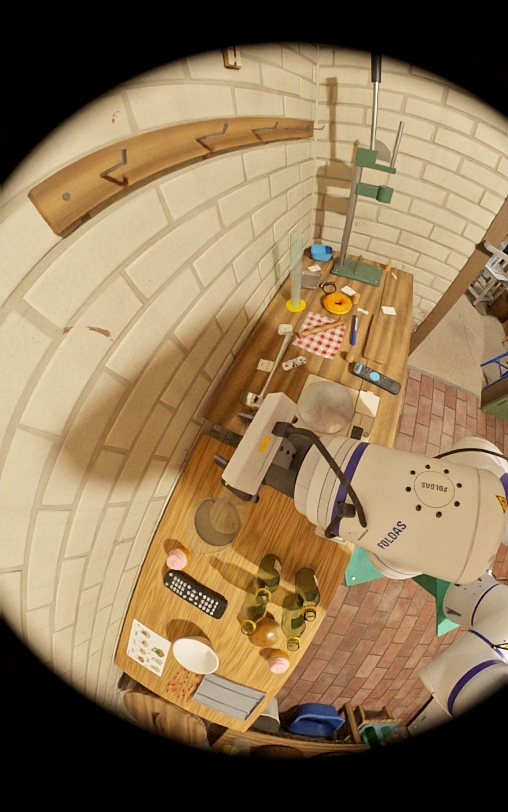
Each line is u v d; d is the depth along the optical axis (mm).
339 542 442
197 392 499
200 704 218
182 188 208
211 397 575
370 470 143
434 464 131
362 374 553
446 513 100
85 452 234
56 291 132
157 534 461
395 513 117
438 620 331
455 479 112
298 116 280
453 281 711
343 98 244
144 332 282
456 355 1529
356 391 533
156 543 451
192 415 514
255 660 319
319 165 514
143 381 318
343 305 635
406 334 631
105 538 292
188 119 124
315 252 810
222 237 351
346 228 599
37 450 155
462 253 584
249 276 516
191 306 365
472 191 356
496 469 184
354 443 177
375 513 125
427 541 100
